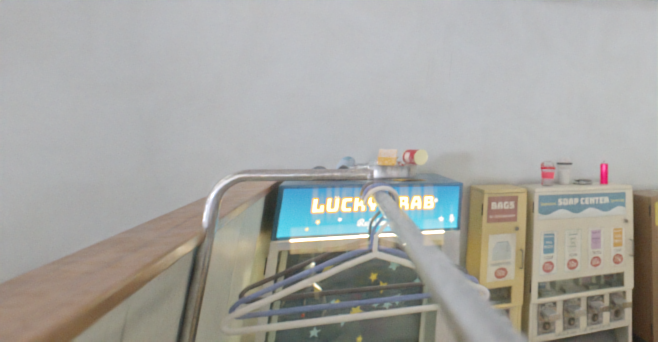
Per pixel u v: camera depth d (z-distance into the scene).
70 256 0.629
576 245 2.579
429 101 2.655
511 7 3.018
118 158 1.990
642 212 2.815
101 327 0.515
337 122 2.413
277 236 1.652
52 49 1.964
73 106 1.958
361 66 2.525
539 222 2.509
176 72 2.144
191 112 2.139
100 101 2.001
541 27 3.089
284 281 0.758
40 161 1.876
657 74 3.455
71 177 1.910
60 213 1.872
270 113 2.283
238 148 2.193
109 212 1.941
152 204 2.009
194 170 2.100
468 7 2.882
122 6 2.103
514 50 2.965
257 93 2.275
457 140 2.681
